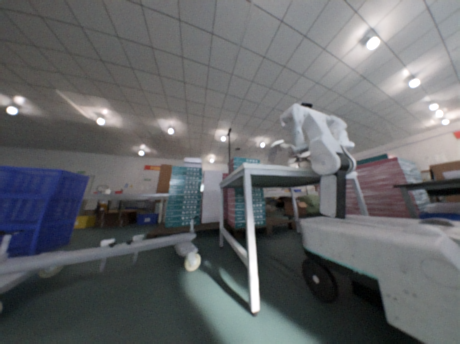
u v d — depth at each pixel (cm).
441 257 24.6
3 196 94.1
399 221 51.8
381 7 170.5
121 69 256.0
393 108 396.4
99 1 158.4
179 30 200.1
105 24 183.7
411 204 93.0
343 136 79.7
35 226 97.7
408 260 29.5
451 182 74.6
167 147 653.7
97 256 68.1
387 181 171.7
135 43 213.2
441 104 370.8
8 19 156.4
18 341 32.1
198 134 536.7
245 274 75.9
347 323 41.0
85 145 590.2
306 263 60.8
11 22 160.5
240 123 469.0
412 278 28.3
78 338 36.4
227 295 58.8
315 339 36.9
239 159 186.4
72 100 323.9
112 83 286.0
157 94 326.0
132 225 244.2
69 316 44.3
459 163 179.6
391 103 373.9
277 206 444.8
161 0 164.8
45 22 169.8
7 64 216.3
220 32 205.6
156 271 80.6
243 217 161.1
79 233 177.3
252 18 189.1
